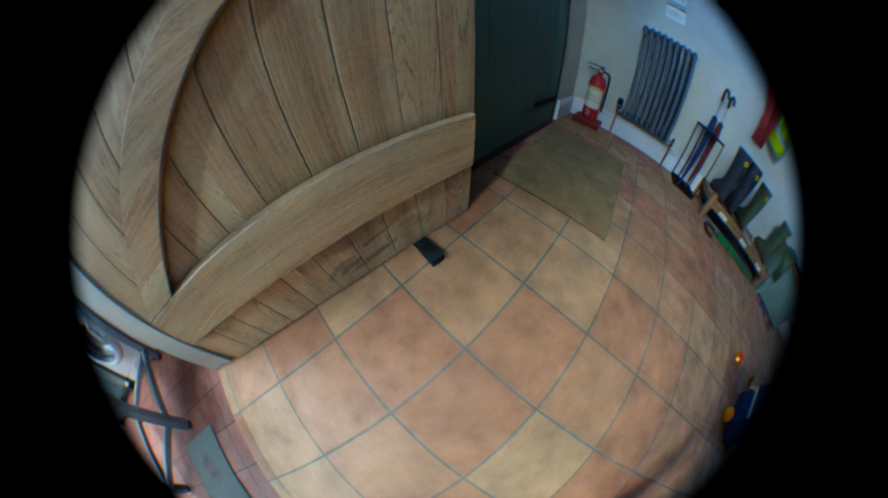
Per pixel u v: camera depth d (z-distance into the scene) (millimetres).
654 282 461
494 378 391
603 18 571
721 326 246
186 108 93
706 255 461
